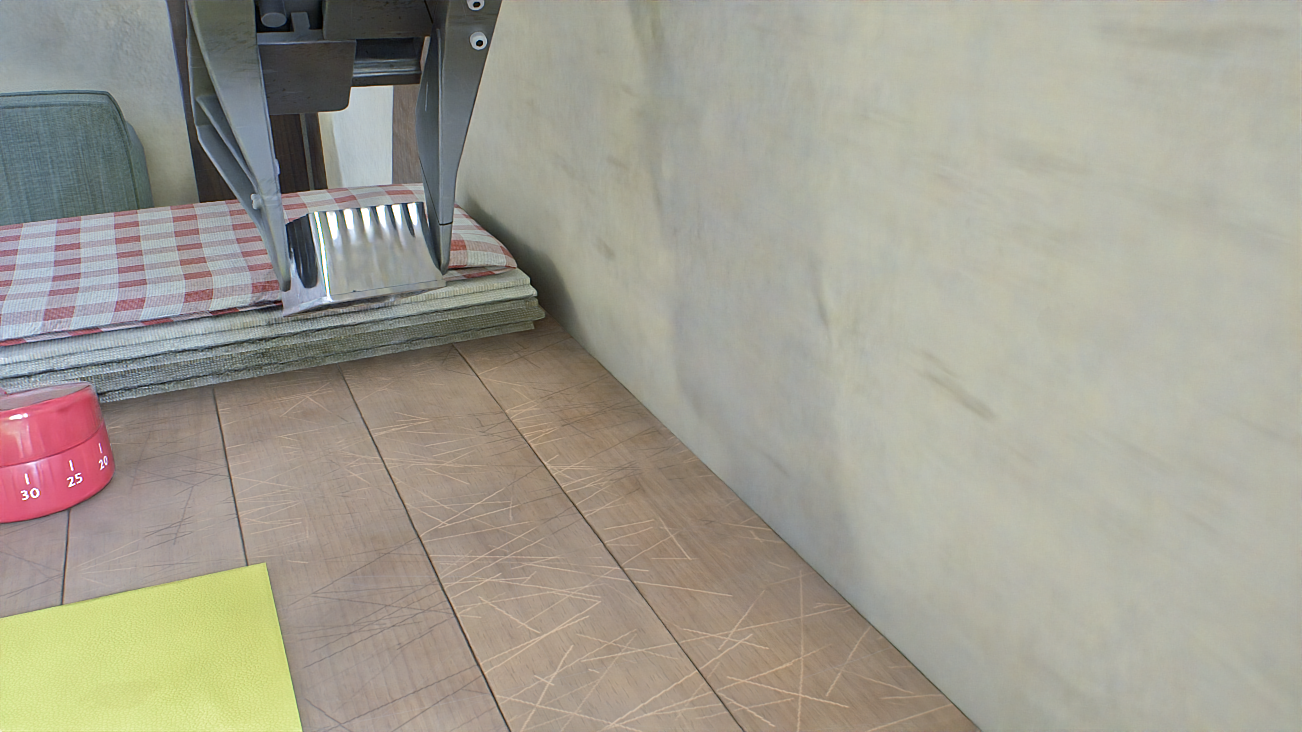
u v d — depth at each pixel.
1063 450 0.308
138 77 1.651
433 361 0.660
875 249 0.375
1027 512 0.326
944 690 0.379
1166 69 0.257
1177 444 0.272
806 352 0.428
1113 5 0.268
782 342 0.445
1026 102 0.300
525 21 0.677
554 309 0.716
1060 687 0.325
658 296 0.554
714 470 0.525
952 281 0.340
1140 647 0.294
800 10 0.394
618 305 0.608
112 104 1.443
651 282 0.560
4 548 0.485
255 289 0.654
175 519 0.503
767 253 0.444
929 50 0.333
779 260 0.436
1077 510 0.307
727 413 0.502
